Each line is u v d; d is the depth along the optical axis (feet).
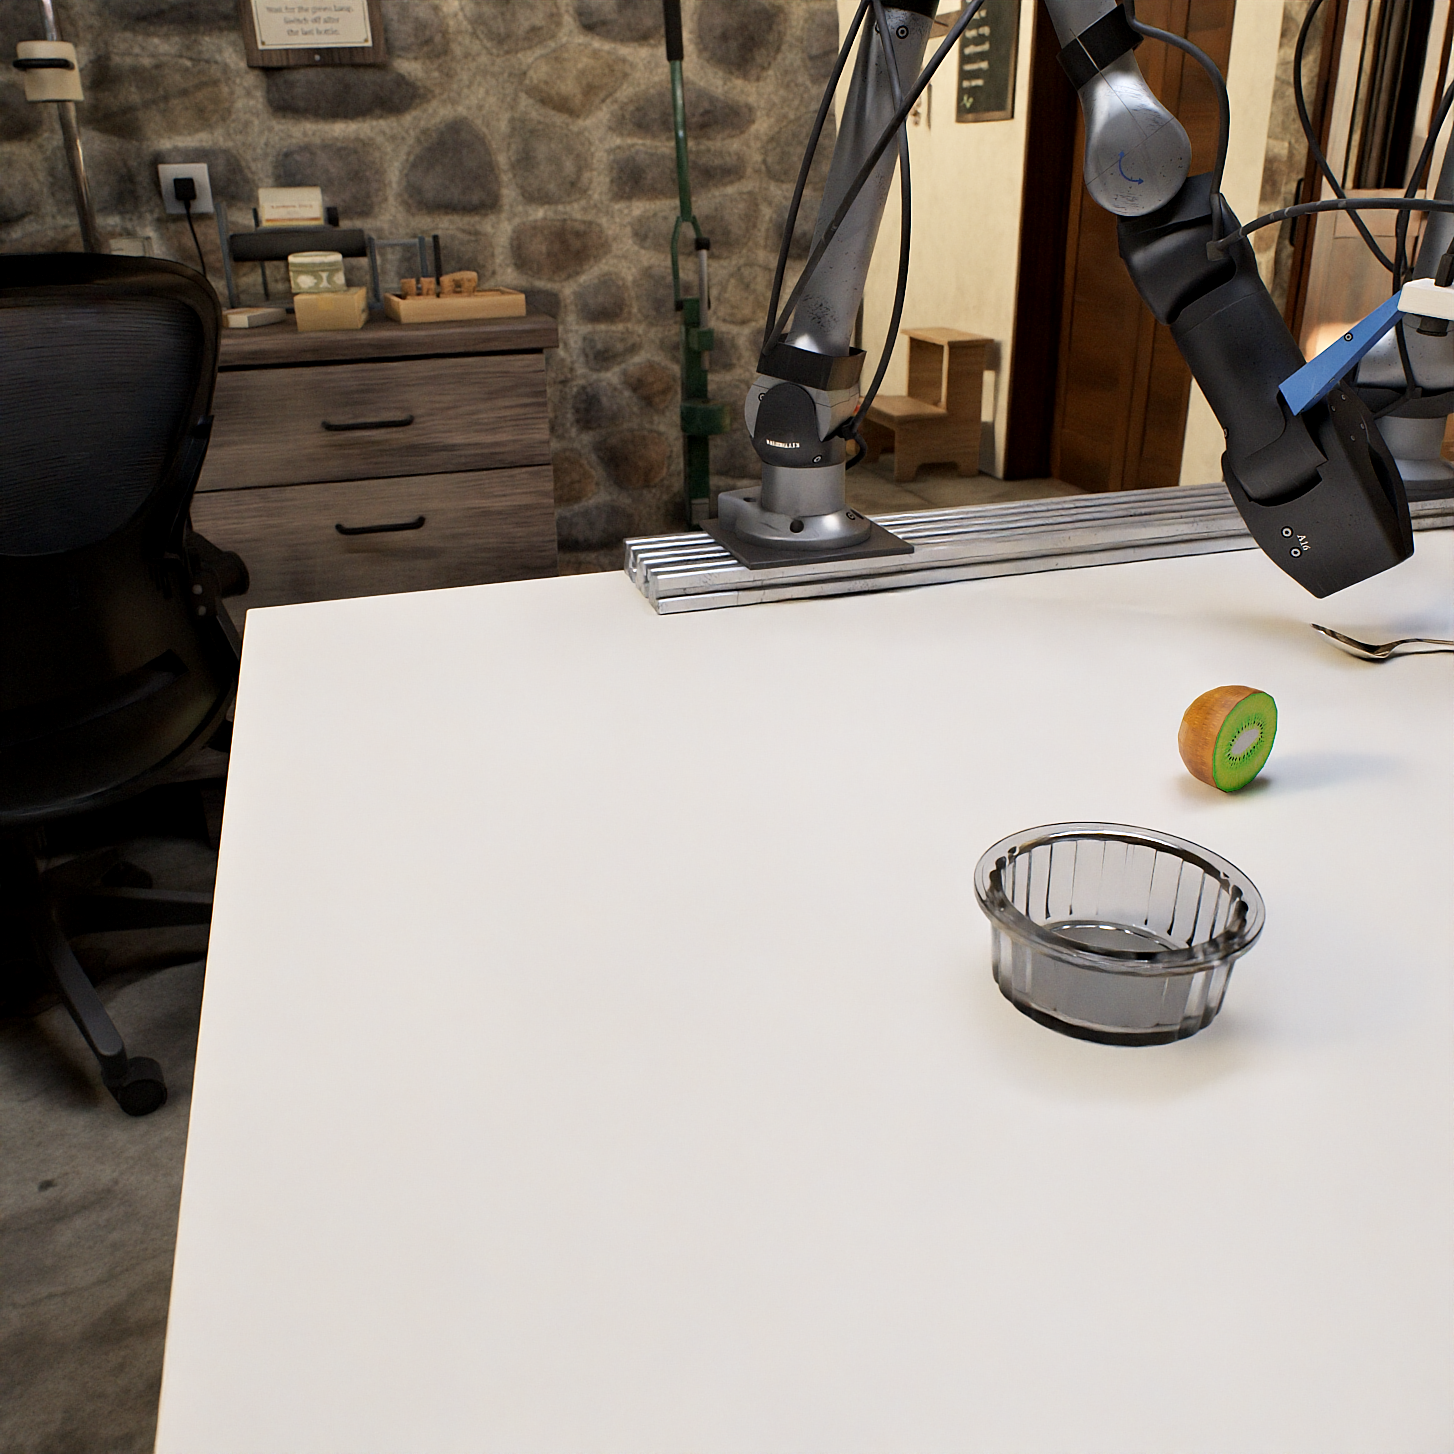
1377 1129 1.424
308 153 7.811
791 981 1.706
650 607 3.163
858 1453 1.074
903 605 3.149
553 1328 1.197
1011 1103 1.477
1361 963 1.721
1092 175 2.723
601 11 7.983
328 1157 1.410
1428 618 3.009
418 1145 1.426
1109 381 13.989
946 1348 1.170
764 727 2.478
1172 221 2.728
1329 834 2.052
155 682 5.089
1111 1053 1.556
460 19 7.815
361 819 2.150
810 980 1.707
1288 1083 1.499
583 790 2.239
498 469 6.689
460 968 1.744
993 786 2.229
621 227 8.560
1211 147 11.894
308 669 2.804
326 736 2.469
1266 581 3.289
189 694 5.184
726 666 2.783
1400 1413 1.096
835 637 2.943
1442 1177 1.354
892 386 18.119
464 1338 1.187
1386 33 8.989
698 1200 1.345
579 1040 1.596
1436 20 9.069
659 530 9.444
